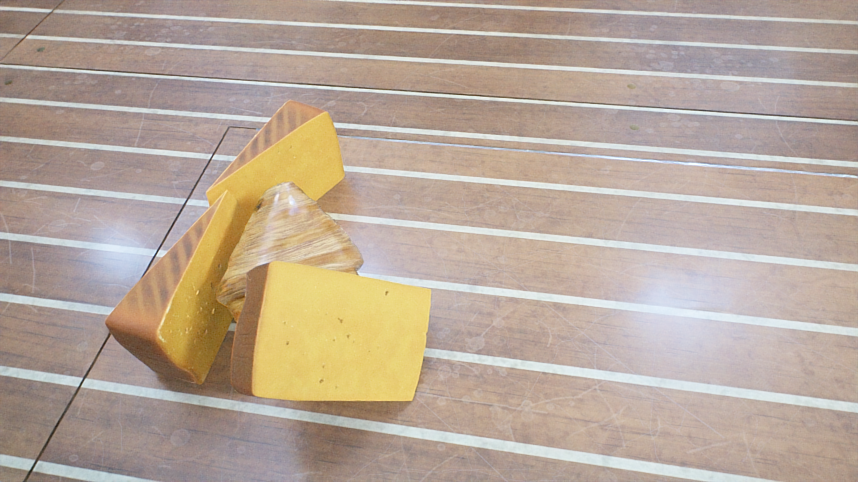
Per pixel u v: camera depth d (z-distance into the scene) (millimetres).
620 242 431
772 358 368
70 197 487
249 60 601
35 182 501
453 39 608
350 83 568
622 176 473
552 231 441
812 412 346
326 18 645
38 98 576
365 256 434
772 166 473
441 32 617
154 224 464
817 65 552
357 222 455
